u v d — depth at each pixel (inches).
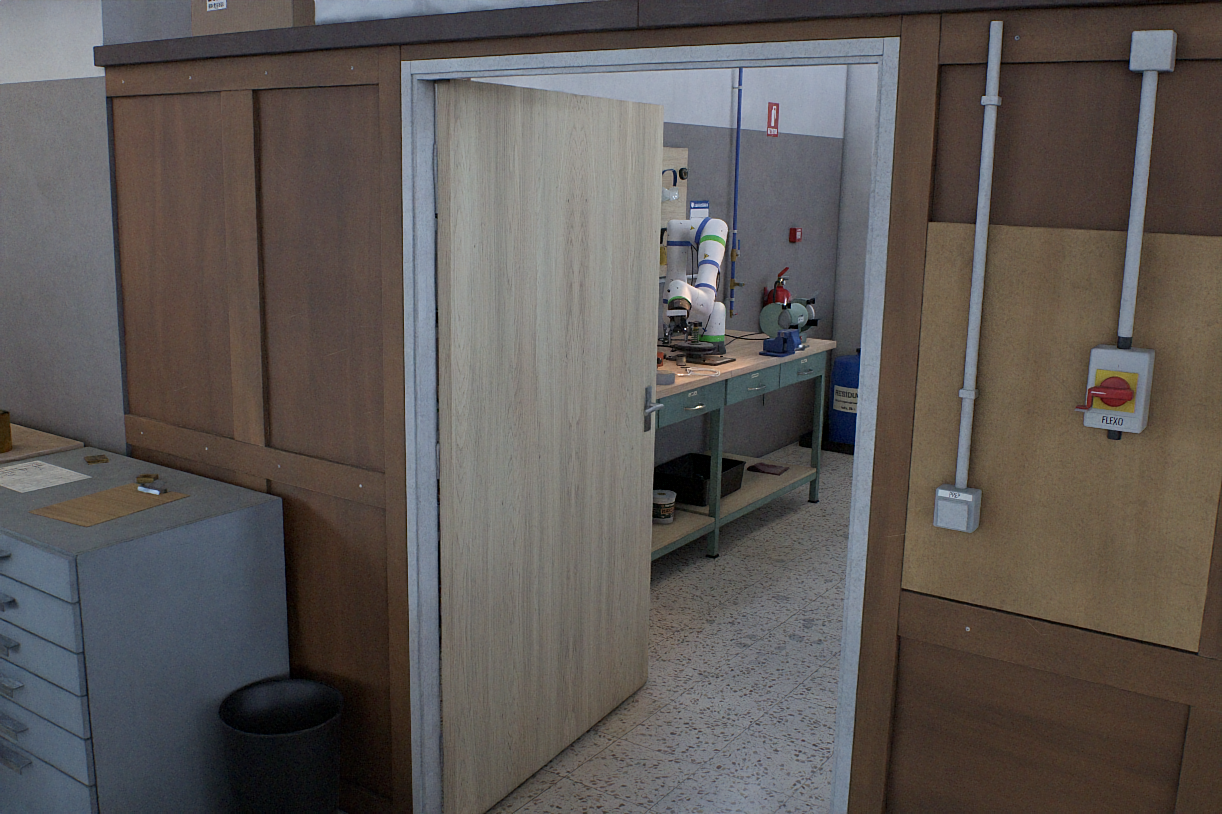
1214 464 70.82
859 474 84.66
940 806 85.69
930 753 85.52
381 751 121.14
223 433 128.14
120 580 105.29
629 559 149.49
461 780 120.37
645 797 129.71
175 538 109.83
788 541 221.91
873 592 85.36
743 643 173.22
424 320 108.58
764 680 160.59
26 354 148.59
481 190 111.68
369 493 114.94
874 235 81.22
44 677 106.61
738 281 265.72
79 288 139.11
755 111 262.21
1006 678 81.31
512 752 128.94
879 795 87.60
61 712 105.80
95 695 104.48
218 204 122.66
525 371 122.37
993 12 74.23
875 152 80.56
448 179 107.30
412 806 118.70
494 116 112.14
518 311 119.87
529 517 126.46
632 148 137.56
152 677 109.51
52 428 147.61
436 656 117.03
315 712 120.24
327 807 114.15
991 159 75.17
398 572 114.19
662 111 143.32
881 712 86.46
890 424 82.62
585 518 137.75
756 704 153.22
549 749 136.42
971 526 78.67
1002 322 77.04
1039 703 80.20
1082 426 75.08
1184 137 69.61
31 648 107.17
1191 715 73.81
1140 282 71.71
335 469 117.29
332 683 124.00
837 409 296.83
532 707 131.74
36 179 141.10
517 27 94.31
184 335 129.53
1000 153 76.08
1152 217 71.36
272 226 118.22
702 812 126.80
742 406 275.58
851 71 301.48
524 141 117.22
